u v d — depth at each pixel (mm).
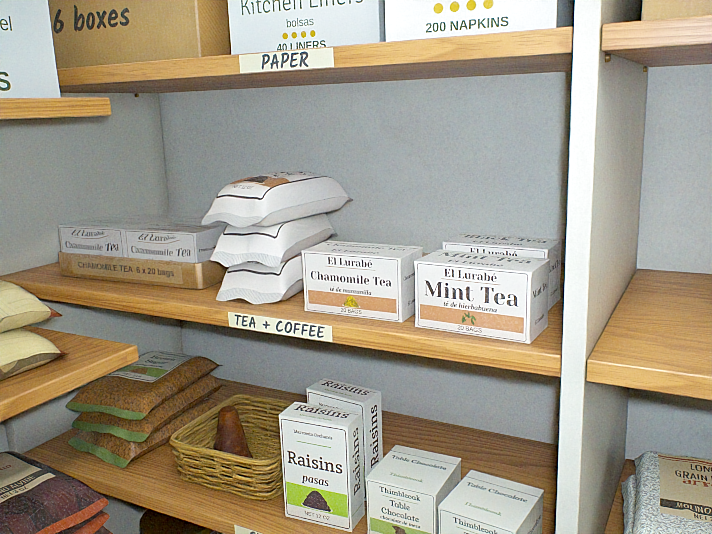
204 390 1205
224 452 963
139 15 854
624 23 565
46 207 1128
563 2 638
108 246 997
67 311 1181
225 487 978
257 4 795
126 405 1073
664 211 949
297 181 895
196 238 927
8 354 790
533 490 814
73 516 890
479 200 1072
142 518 1240
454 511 777
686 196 932
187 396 1165
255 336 1349
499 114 1028
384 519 854
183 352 1453
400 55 662
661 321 742
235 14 811
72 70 875
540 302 704
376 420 950
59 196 1149
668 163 933
